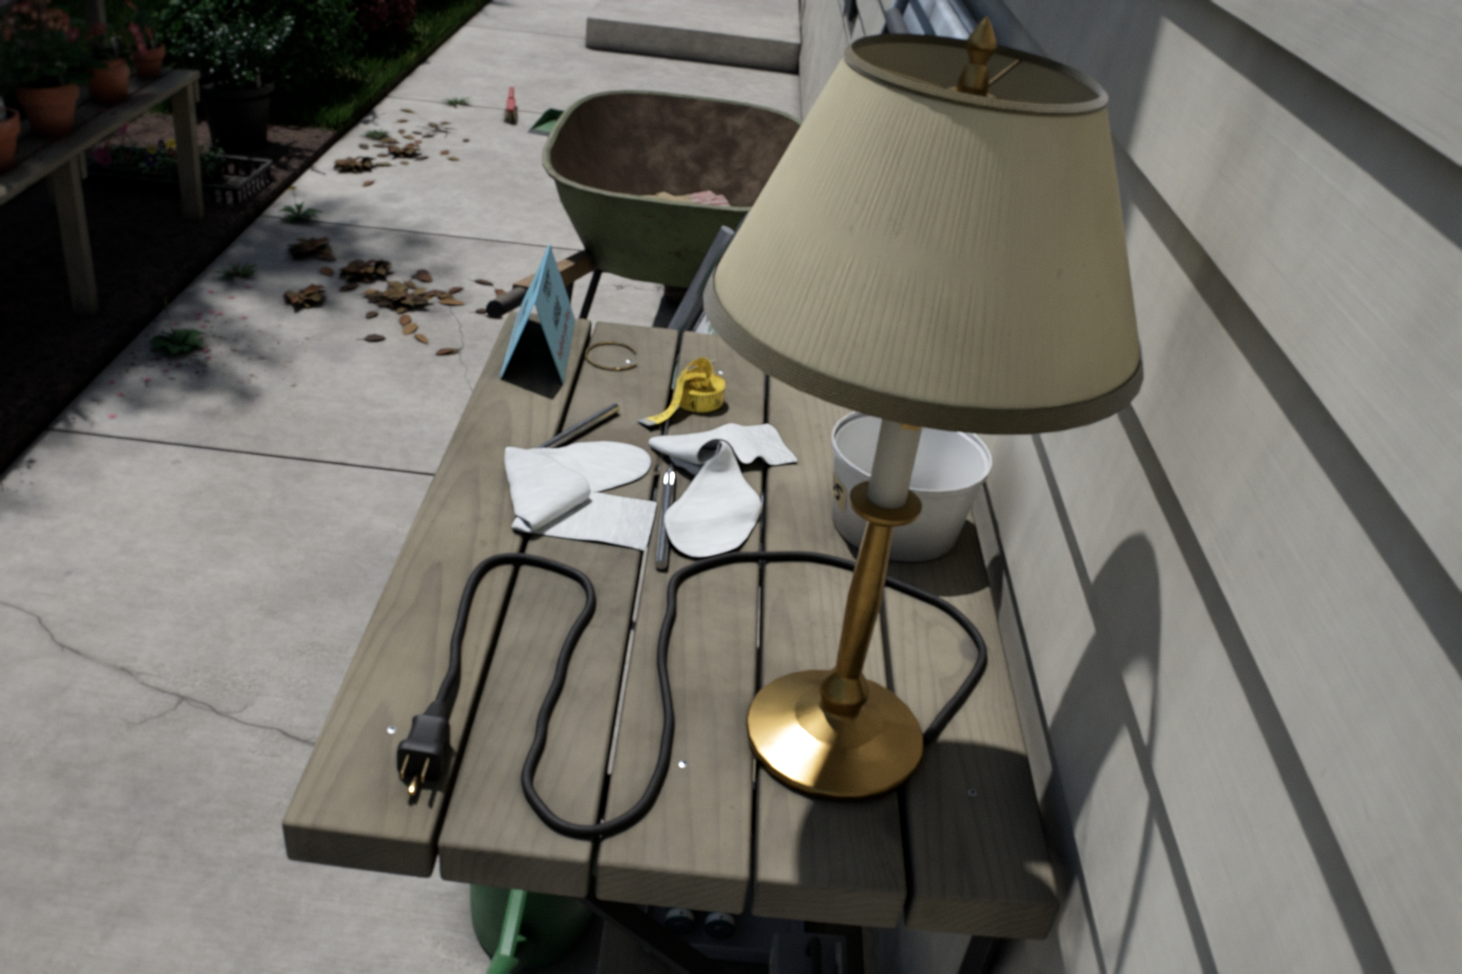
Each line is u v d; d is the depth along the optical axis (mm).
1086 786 744
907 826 775
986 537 1099
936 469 1084
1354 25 503
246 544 2315
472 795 749
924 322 556
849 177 565
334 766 754
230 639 2086
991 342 558
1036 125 542
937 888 731
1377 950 423
